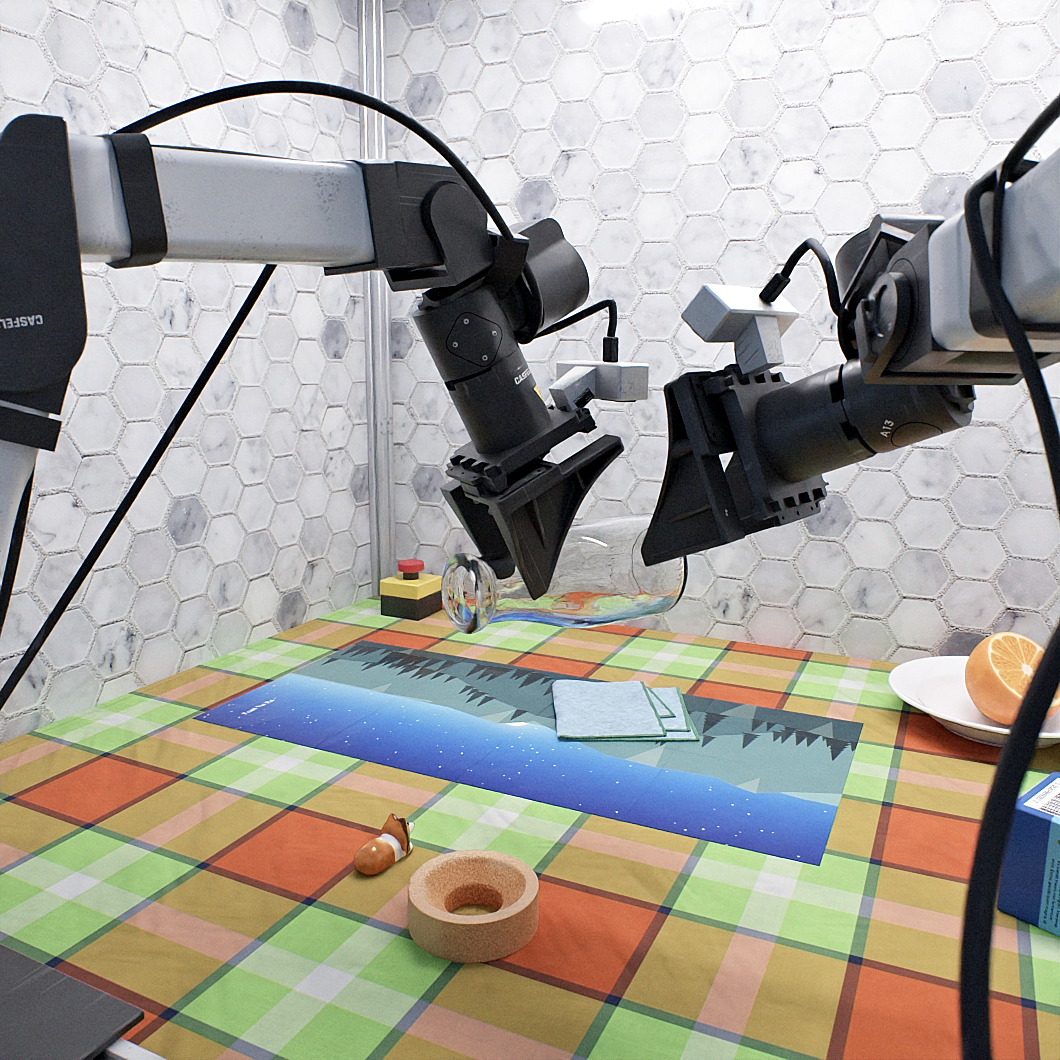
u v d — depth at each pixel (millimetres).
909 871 687
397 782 831
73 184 418
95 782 823
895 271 429
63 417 937
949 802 795
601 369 634
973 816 770
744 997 551
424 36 1301
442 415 1391
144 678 1063
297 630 1286
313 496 1316
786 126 1112
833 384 499
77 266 414
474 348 582
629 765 868
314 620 1335
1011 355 407
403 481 1442
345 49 1292
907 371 428
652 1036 518
